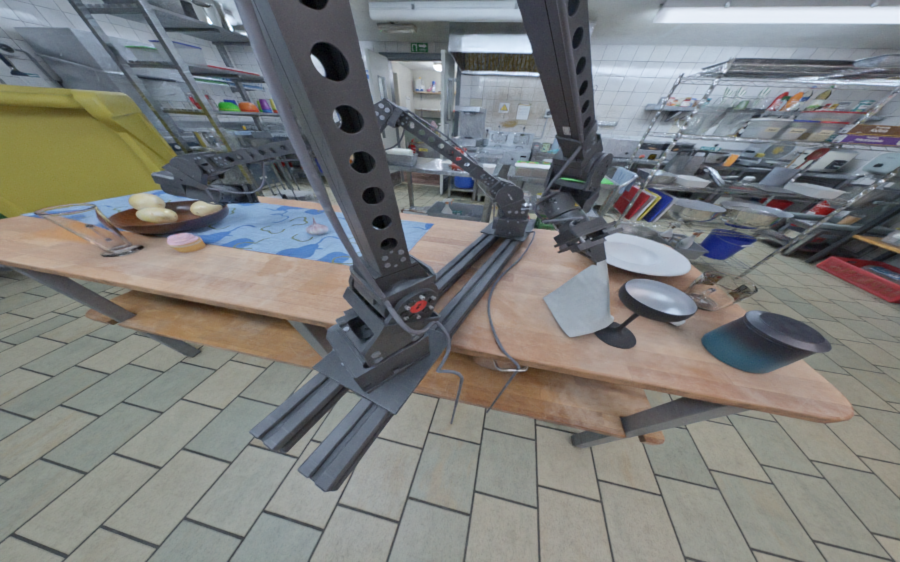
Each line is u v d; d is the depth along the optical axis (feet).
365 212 0.534
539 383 2.428
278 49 0.332
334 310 1.495
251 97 12.025
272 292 1.611
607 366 1.245
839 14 4.931
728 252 6.273
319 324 1.450
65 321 4.140
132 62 4.836
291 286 1.676
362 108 0.408
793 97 7.898
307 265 1.914
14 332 3.897
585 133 0.963
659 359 1.300
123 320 2.849
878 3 4.753
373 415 0.885
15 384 3.202
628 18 6.255
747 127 4.568
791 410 1.096
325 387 0.966
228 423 2.936
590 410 2.223
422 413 3.150
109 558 2.029
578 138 0.969
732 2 5.082
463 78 9.778
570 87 0.737
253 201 2.251
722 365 1.287
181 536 2.152
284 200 3.247
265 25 0.318
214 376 3.436
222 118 11.110
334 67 0.421
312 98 0.358
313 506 2.358
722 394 1.143
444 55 8.233
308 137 0.454
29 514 2.218
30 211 4.541
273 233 2.362
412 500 2.432
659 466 2.783
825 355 4.361
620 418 2.198
